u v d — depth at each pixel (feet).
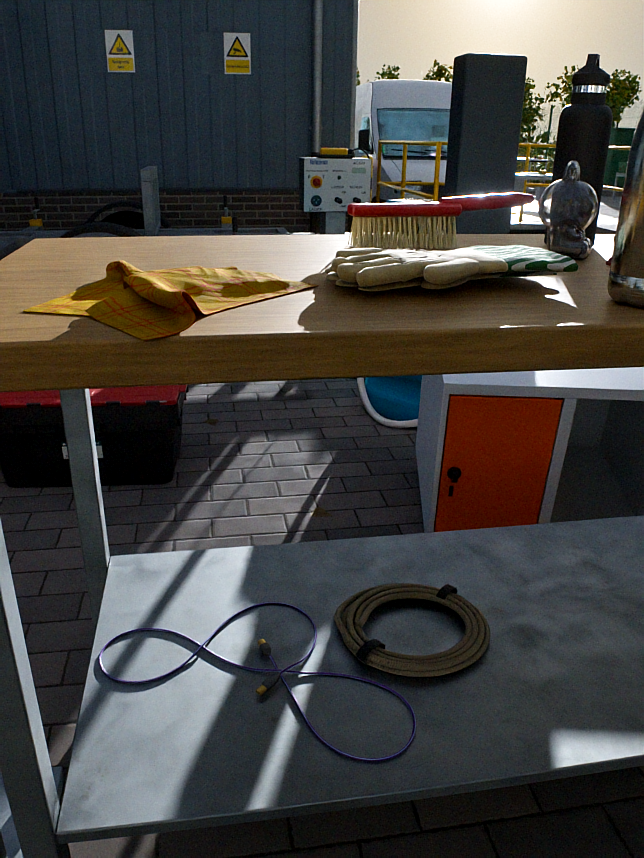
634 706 3.034
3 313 1.961
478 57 8.664
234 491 7.076
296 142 18.949
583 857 3.453
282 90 18.381
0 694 2.158
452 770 2.719
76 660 4.753
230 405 9.327
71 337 1.733
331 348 1.820
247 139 18.717
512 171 9.293
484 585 3.872
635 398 5.246
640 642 3.431
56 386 1.743
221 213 19.367
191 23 17.410
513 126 9.064
